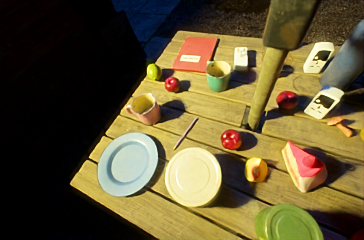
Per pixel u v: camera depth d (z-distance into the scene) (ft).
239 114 1.745
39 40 3.923
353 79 1.519
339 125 1.461
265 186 1.356
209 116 1.795
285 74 1.919
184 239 1.260
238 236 1.222
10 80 3.642
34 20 3.746
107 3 5.409
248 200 1.324
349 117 1.537
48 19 3.966
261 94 1.295
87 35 4.901
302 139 1.503
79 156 4.583
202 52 2.308
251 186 1.373
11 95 3.726
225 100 1.870
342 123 1.519
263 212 1.115
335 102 1.337
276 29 0.818
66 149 4.778
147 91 2.144
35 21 3.765
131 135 1.765
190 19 7.334
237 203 1.326
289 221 0.914
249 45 2.281
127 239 3.367
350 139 1.436
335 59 1.520
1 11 3.267
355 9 5.877
